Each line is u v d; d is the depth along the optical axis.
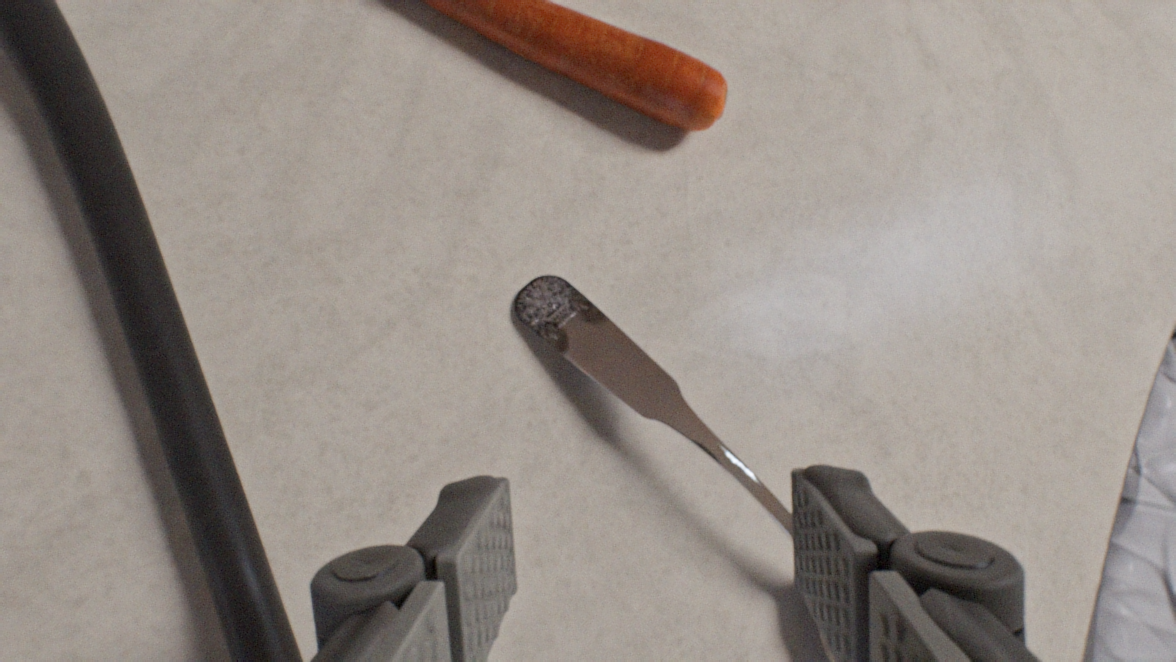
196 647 0.189
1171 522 0.284
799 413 0.257
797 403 0.258
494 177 0.250
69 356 0.199
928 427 0.271
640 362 0.230
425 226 0.238
